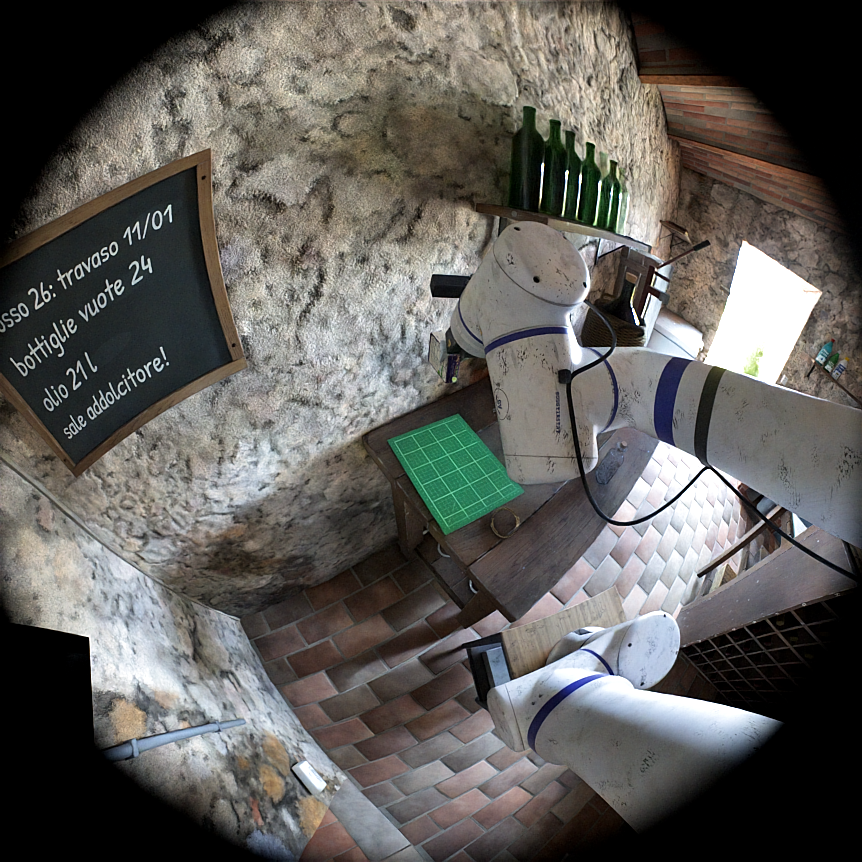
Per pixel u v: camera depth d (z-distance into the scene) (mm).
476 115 362
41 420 140
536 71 262
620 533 1426
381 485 1024
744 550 721
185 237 253
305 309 504
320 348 578
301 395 619
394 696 860
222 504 628
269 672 845
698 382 182
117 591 308
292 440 674
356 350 646
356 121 287
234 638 835
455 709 812
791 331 850
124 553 420
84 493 276
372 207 444
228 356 438
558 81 295
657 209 1098
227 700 422
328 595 1206
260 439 611
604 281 1167
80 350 184
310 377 604
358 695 846
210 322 378
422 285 634
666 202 1121
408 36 140
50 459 179
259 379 528
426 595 1242
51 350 129
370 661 986
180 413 437
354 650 1019
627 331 907
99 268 152
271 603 1099
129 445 365
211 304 361
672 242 1634
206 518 611
